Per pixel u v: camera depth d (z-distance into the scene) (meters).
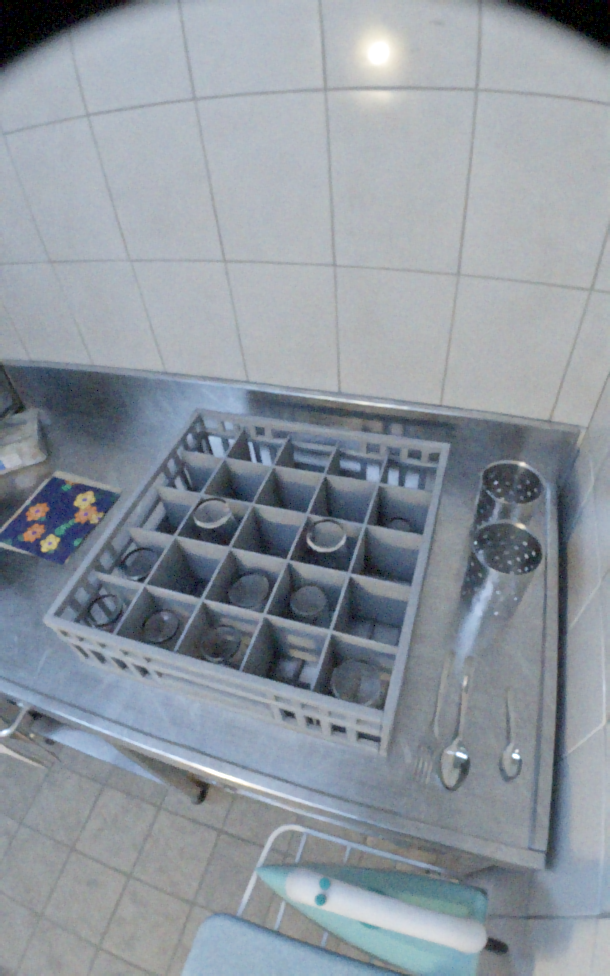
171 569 0.780
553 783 0.659
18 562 0.923
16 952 1.142
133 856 1.323
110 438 1.155
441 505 0.945
